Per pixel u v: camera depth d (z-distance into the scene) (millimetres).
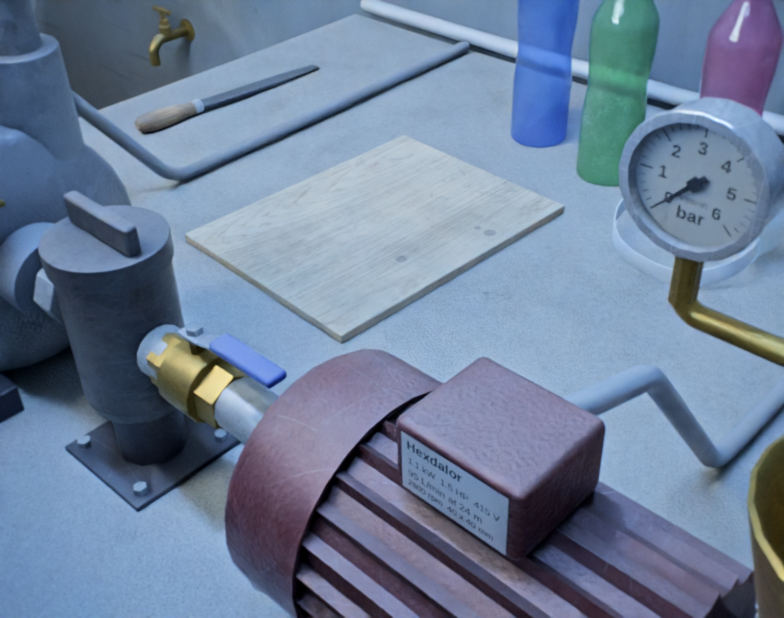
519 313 1023
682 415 693
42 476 852
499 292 1055
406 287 1046
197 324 711
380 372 610
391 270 1074
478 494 481
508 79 1513
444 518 528
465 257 1091
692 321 453
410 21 1671
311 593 578
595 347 974
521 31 1549
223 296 1063
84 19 2494
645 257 1102
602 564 488
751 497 279
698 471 835
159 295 751
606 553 500
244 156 1329
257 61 1597
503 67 1551
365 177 1248
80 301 730
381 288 1046
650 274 1067
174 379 717
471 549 514
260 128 1398
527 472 472
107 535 796
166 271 753
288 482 568
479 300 1044
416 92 1485
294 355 976
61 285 724
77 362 784
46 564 775
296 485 565
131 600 744
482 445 487
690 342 976
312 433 574
